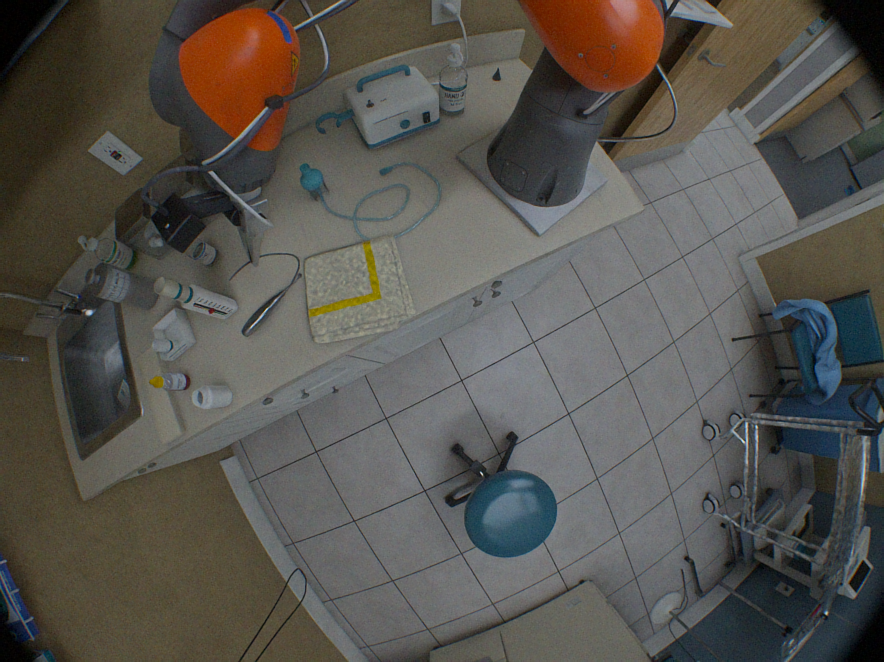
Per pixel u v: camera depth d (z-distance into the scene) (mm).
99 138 316
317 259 562
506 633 1224
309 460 1423
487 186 605
